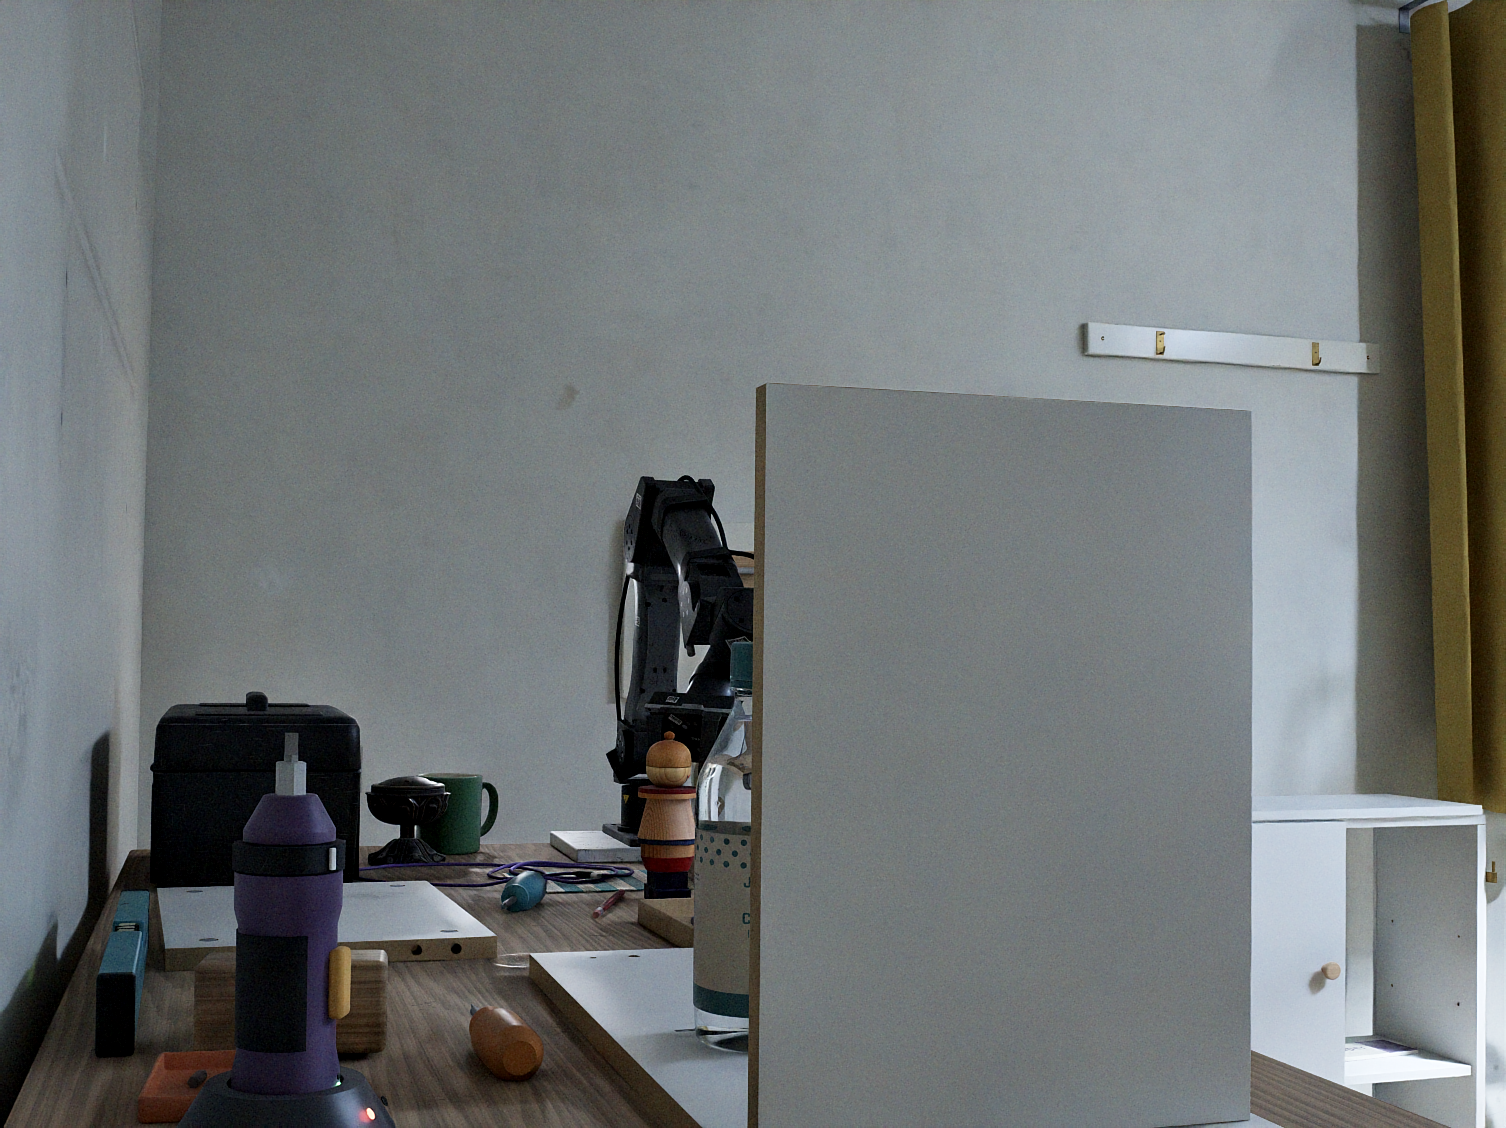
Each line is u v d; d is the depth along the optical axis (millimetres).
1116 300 3338
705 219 3114
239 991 803
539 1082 1033
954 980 849
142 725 2813
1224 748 895
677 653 2185
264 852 796
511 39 3027
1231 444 903
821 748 834
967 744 855
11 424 1072
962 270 3250
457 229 2988
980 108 3274
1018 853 861
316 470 2907
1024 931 860
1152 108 3377
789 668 831
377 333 2944
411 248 2965
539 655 3000
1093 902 871
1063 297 3307
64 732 1483
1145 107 3373
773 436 833
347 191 2938
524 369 3012
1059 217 3311
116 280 1991
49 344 1282
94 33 1580
